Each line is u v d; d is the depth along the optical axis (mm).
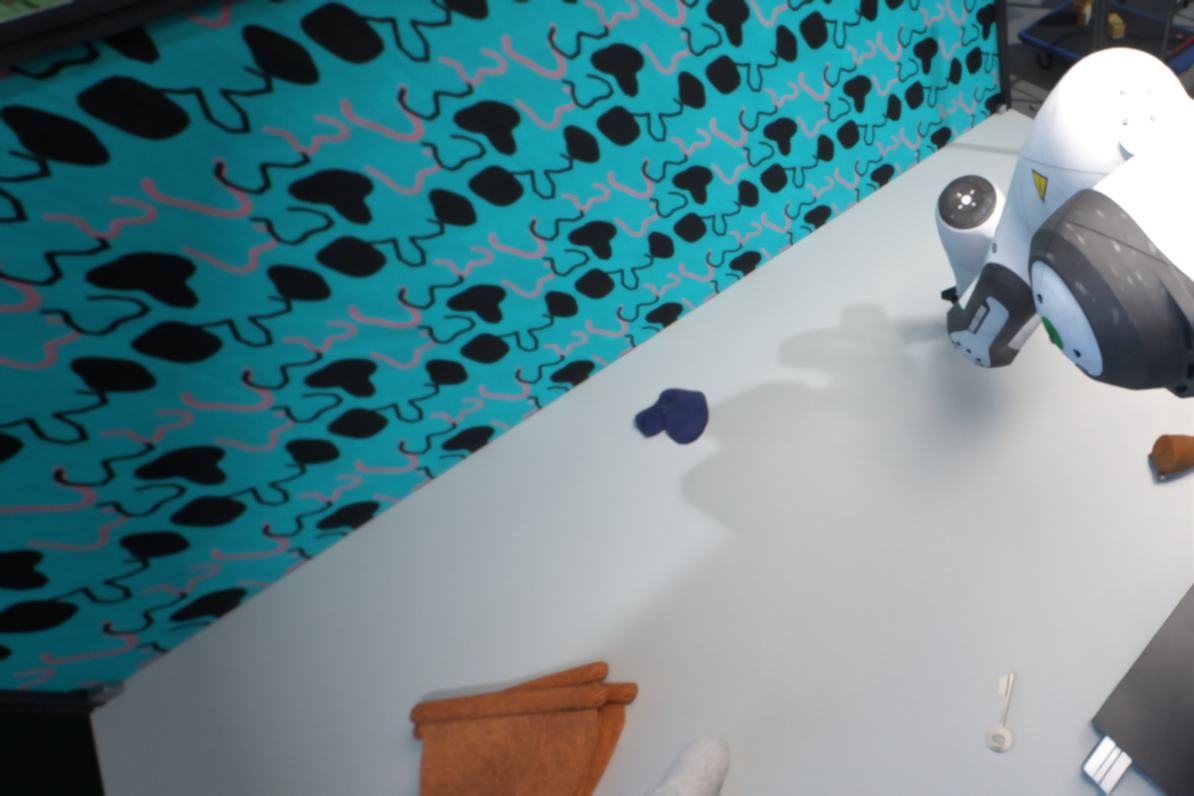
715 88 842
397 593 775
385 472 811
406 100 619
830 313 1014
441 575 787
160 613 715
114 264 540
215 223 570
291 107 564
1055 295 258
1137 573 762
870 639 728
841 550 789
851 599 754
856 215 1147
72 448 586
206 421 647
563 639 738
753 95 888
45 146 480
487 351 819
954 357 956
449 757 633
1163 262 231
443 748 636
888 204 1161
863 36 967
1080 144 302
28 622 634
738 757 664
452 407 827
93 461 601
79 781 1314
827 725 679
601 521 821
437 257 715
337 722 695
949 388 924
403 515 835
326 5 544
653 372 957
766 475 852
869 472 850
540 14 658
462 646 737
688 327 1006
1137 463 845
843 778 651
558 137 736
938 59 1110
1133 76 295
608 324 927
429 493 852
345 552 808
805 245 1106
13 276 504
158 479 645
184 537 691
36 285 515
